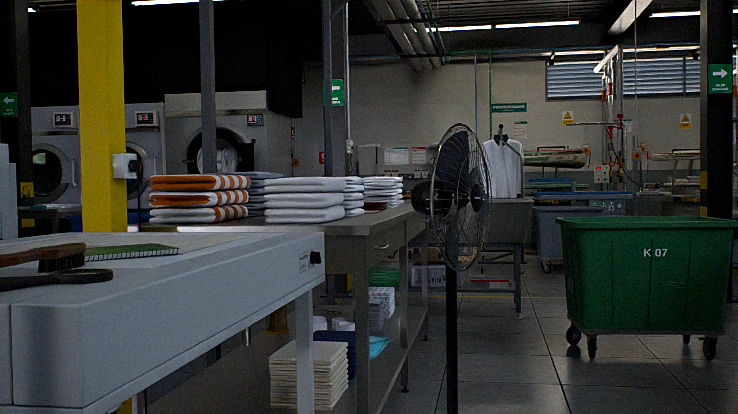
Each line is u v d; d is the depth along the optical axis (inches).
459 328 195.52
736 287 262.15
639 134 449.84
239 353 133.76
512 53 448.33
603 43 451.41
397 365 123.25
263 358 129.62
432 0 393.46
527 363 156.81
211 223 97.78
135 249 53.24
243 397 105.89
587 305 156.09
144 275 41.32
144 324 37.10
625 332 155.90
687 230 152.36
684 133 445.32
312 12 414.76
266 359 128.84
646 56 449.41
